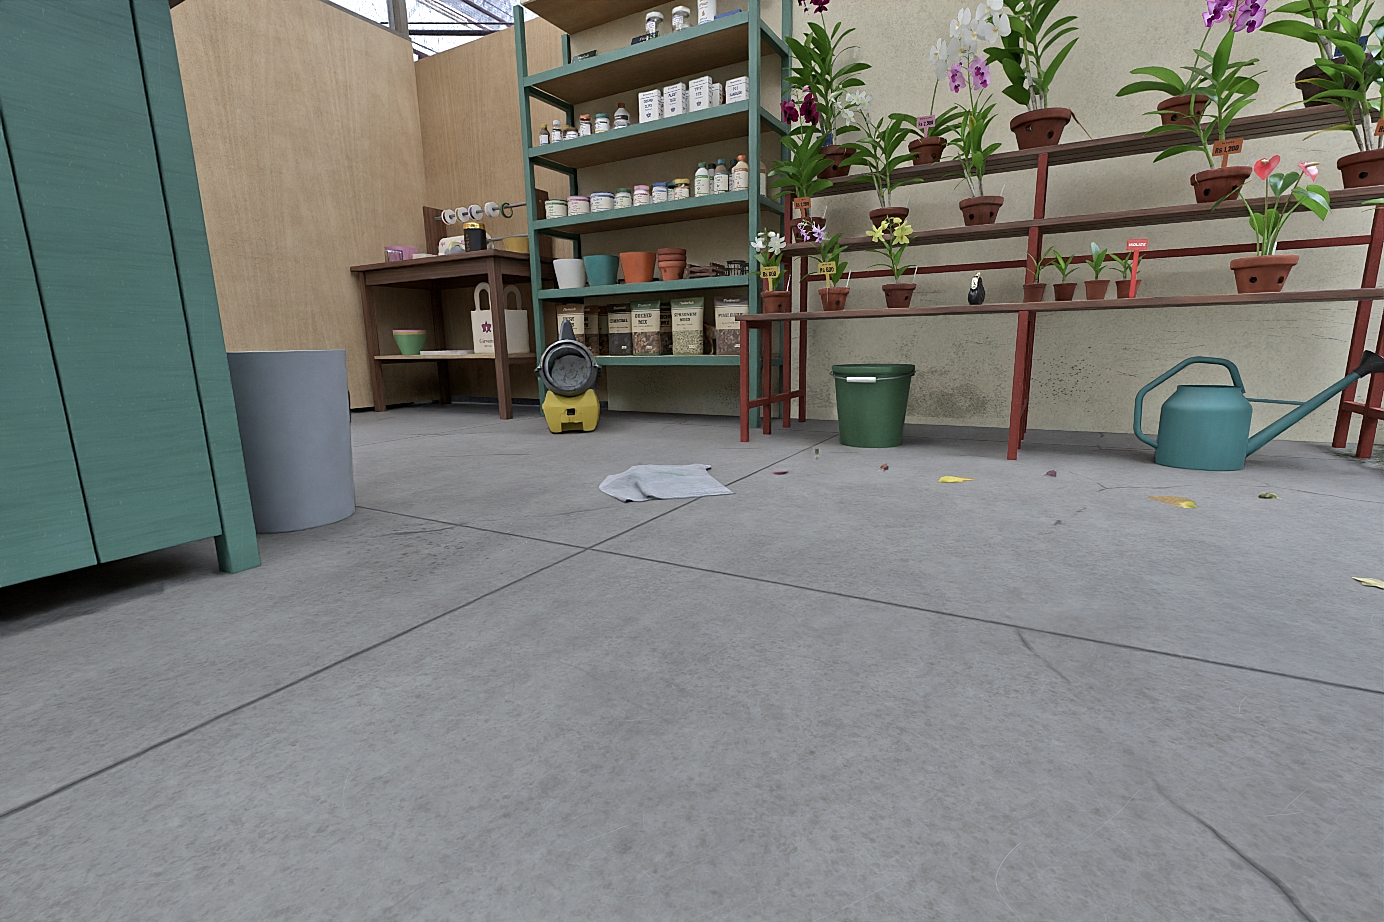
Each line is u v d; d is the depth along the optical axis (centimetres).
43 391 83.2
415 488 164.1
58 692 68.8
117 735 60.9
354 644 78.5
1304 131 184.8
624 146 288.7
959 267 236.6
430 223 369.3
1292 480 153.2
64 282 84.1
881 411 205.9
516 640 78.7
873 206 258.9
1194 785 51.2
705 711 62.8
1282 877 42.4
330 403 129.7
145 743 59.5
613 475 173.8
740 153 280.3
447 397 398.4
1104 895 41.4
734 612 85.5
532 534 122.4
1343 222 193.0
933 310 188.4
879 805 49.7
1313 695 63.4
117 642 80.4
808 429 255.9
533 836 47.3
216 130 287.5
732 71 275.4
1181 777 52.1
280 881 43.8
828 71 243.7
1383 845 44.9
